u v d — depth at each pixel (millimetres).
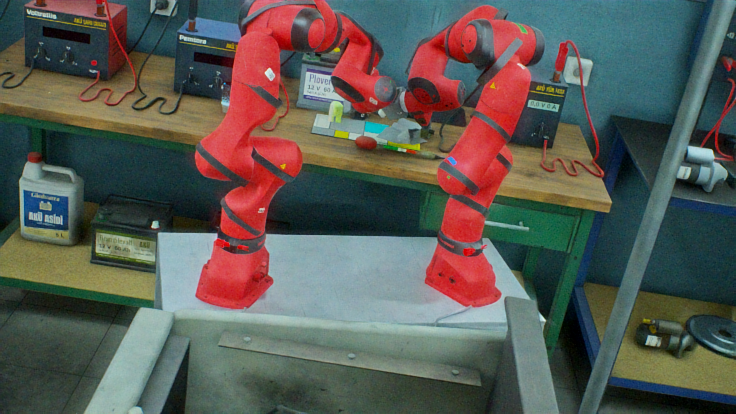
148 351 1572
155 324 1645
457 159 2211
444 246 2369
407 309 2274
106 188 3424
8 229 3146
